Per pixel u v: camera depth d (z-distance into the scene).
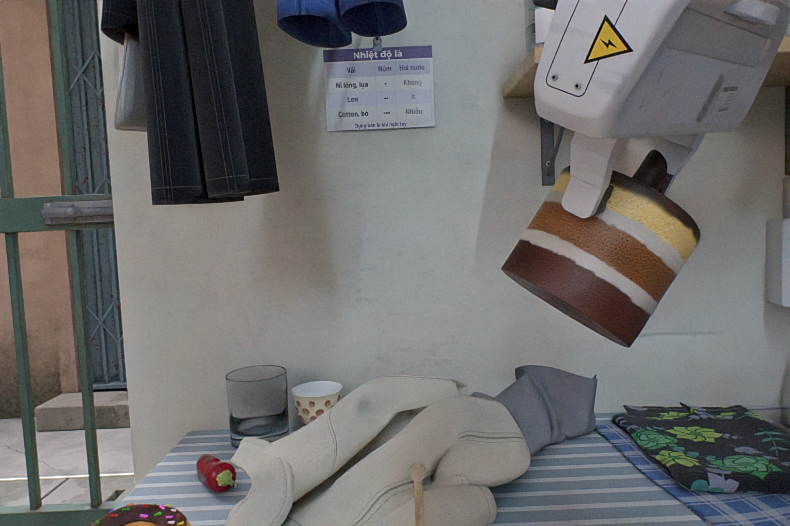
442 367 0.814
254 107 0.596
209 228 0.799
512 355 0.813
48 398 3.440
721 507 0.524
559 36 0.224
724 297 0.808
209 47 0.460
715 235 0.802
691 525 0.501
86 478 2.549
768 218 0.800
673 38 0.230
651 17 0.201
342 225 0.799
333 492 0.521
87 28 3.423
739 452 0.610
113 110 0.787
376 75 0.783
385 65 0.782
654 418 0.739
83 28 3.411
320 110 0.788
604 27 0.212
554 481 0.596
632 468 0.618
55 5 0.965
